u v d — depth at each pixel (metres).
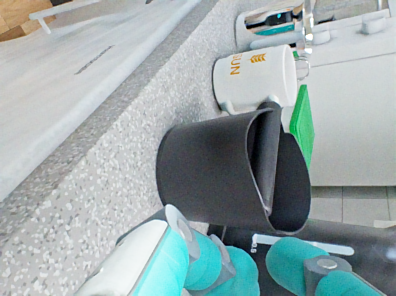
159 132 0.346
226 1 0.542
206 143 0.313
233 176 0.291
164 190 0.330
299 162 0.378
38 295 0.217
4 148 0.315
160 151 0.338
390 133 0.762
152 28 0.511
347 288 0.117
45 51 0.616
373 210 0.884
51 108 0.365
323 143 0.828
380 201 0.900
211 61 0.475
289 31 0.529
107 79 0.391
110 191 0.277
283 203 0.369
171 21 0.524
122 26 0.589
